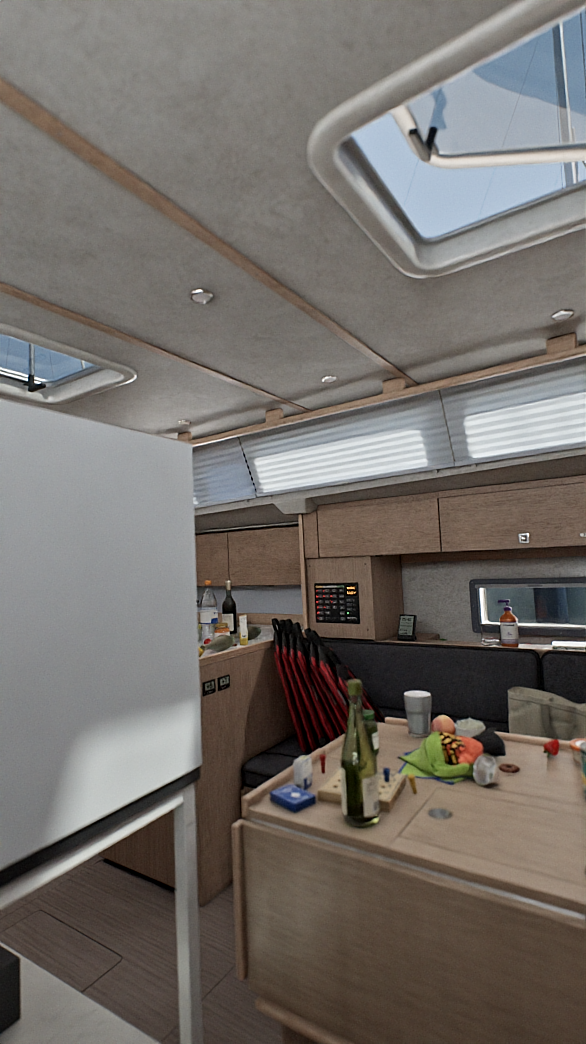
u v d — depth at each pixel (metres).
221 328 1.538
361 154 0.958
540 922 0.856
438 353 1.806
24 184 0.933
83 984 1.637
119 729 1.009
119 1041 1.178
